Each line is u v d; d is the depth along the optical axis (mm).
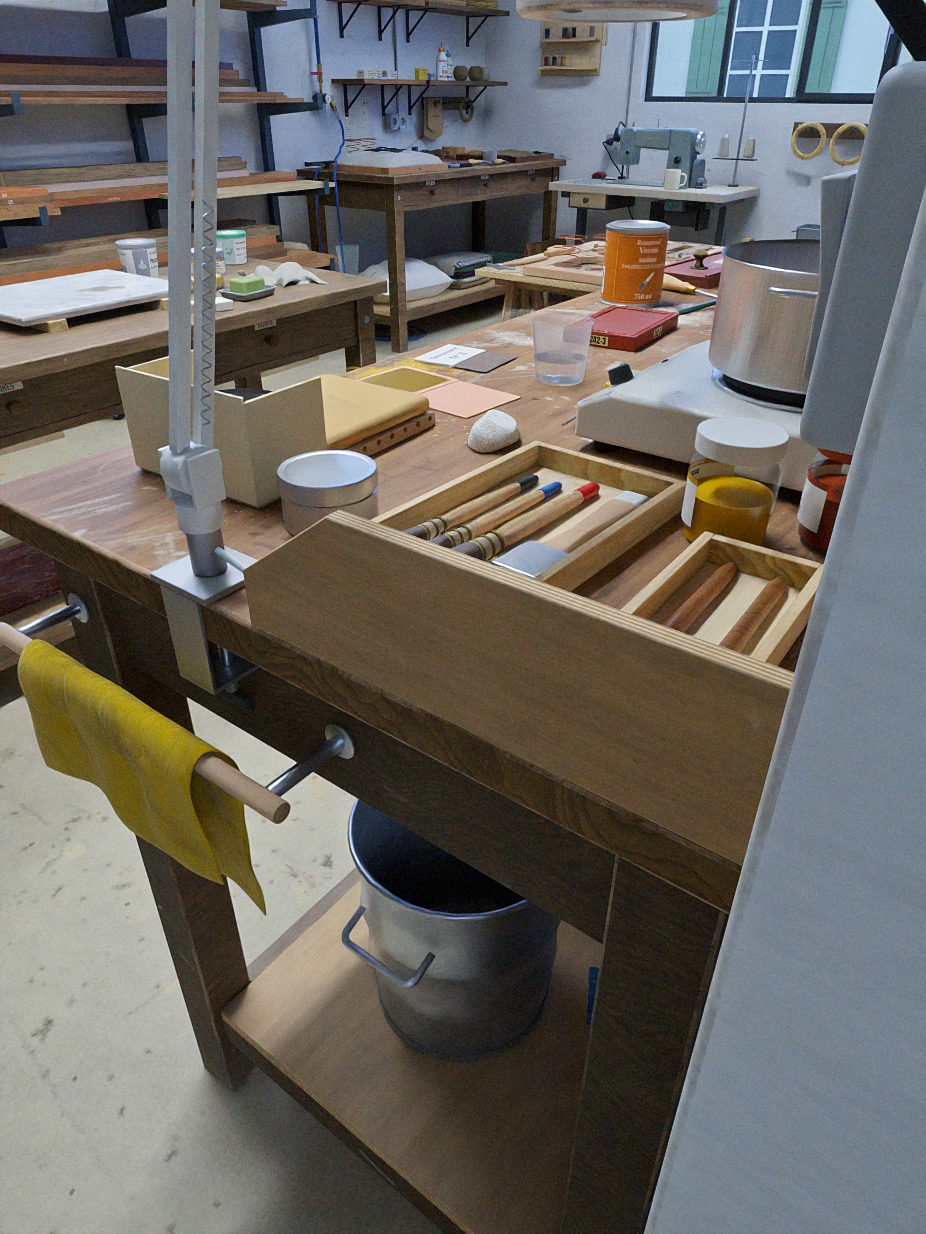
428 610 421
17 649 696
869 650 112
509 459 711
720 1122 177
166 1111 1140
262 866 1501
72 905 1427
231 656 619
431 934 878
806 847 132
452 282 4904
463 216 5512
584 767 401
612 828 407
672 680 346
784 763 128
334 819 1599
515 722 417
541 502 682
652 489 684
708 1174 188
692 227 4684
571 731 396
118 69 3270
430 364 1044
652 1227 215
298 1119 1132
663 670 347
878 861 125
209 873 629
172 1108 1143
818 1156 163
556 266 3111
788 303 663
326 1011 1073
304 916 1198
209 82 462
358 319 2302
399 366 1036
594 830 416
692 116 4619
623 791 392
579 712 387
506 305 3250
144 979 1309
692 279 1462
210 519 549
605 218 5163
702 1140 184
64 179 3271
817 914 137
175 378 507
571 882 514
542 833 510
